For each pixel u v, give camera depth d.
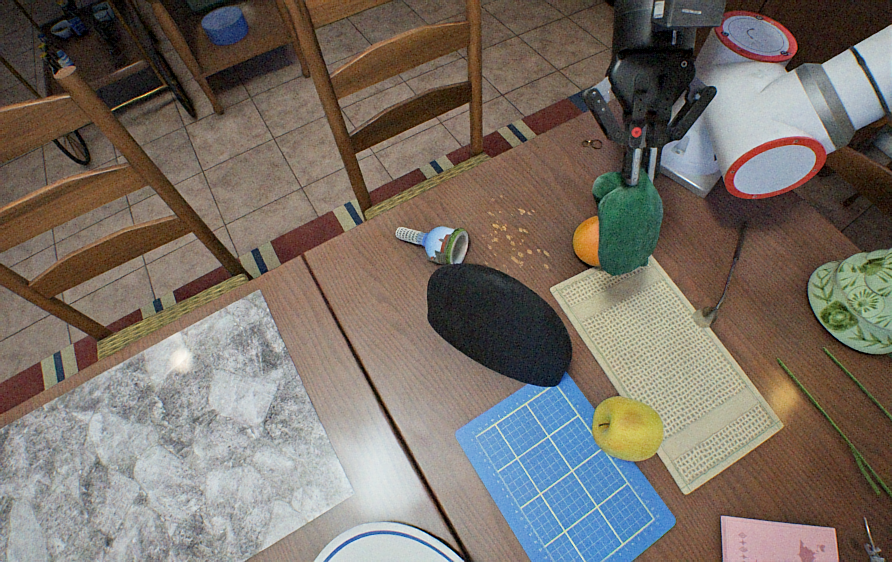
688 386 0.548
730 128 0.511
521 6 2.232
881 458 0.495
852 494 0.479
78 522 0.490
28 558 0.470
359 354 0.586
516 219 0.680
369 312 0.614
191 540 0.482
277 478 0.513
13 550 0.474
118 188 0.707
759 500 0.484
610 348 0.576
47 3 2.512
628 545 0.468
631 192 0.422
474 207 0.693
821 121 0.439
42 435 0.540
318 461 0.521
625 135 0.406
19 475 0.516
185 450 0.530
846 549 0.452
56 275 0.763
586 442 0.522
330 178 1.712
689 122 0.390
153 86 2.034
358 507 0.498
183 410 0.553
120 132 0.638
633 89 0.384
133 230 0.780
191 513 0.495
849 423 0.518
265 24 1.864
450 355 0.581
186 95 1.938
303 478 0.512
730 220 0.668
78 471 0.518
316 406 0.555
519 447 0.522
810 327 0.581
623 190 0.439
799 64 1.486
